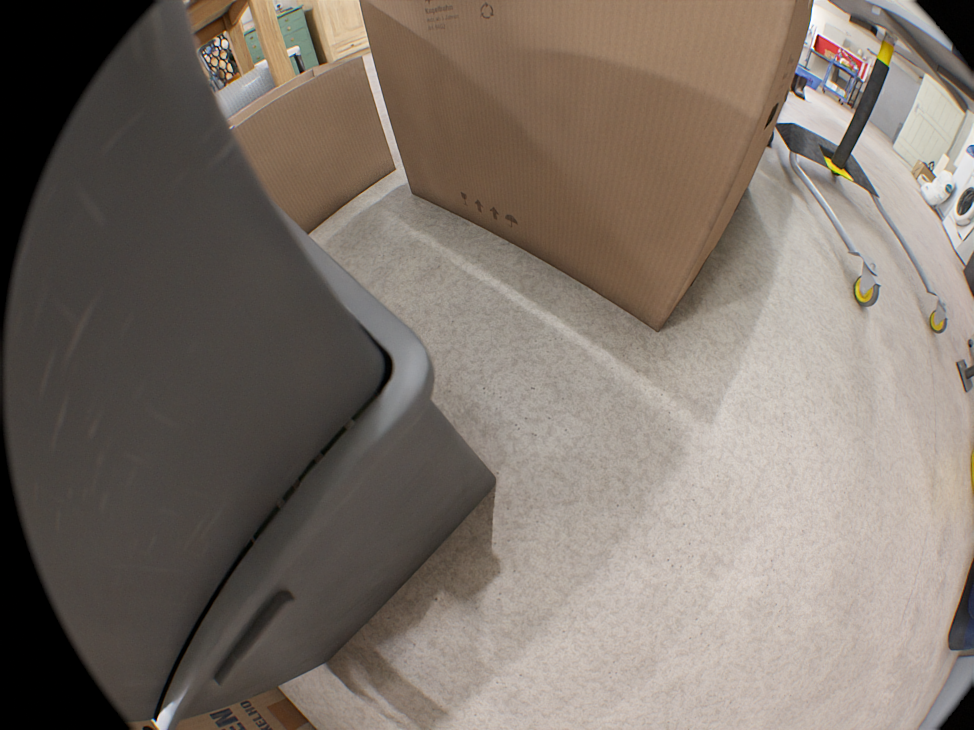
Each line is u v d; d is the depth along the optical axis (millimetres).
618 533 353
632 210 331
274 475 78
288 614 124
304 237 143
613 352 450
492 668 284
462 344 458
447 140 420
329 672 262
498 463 390
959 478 298
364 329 118
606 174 314
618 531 354
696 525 351
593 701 262
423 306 488
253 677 114
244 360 53
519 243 523
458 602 320
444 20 226
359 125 511
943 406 386
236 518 69
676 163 250
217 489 59
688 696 252
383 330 115
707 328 466
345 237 572
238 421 58
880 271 562
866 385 420
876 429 383
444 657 289
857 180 623
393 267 526
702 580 321
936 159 1262
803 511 344
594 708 257
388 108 422
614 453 393
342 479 93
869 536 308
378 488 139
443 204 575
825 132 1117
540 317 475
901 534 293
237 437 60
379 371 101
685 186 264
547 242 475
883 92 2028
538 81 257
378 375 100
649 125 235
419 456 157
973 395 385
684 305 484
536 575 335
